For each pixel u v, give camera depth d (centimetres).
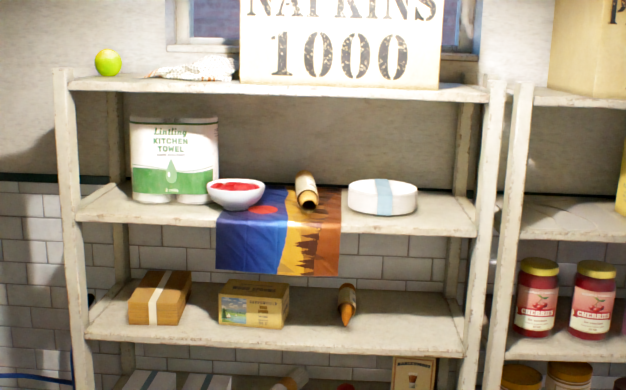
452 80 181.7
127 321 169.9
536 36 177.5
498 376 160.3
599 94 144.6
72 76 150.2
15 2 181.5
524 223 157.4
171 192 165.1
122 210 158.4
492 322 159.0
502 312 155.9
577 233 150.5
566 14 161.7
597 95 144.6
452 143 186.1
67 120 149.0
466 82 176.5
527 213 166.7
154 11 180.5
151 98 186.8
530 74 180.2
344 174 189.9
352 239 194.6
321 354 204.5
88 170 193.1
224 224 153.1
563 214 166.8
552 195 187.9
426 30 143.0
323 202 171.9
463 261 194.7
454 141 186.0
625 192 166.1
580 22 152.5
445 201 177.3
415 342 163.2
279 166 190.2
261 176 191.2
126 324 168.1
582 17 151.3
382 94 144.4
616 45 141.8
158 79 158.8
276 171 190.6
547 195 188.0
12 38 184.1
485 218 150.2
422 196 182.2
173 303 166.7
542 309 162.6
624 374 201.8
